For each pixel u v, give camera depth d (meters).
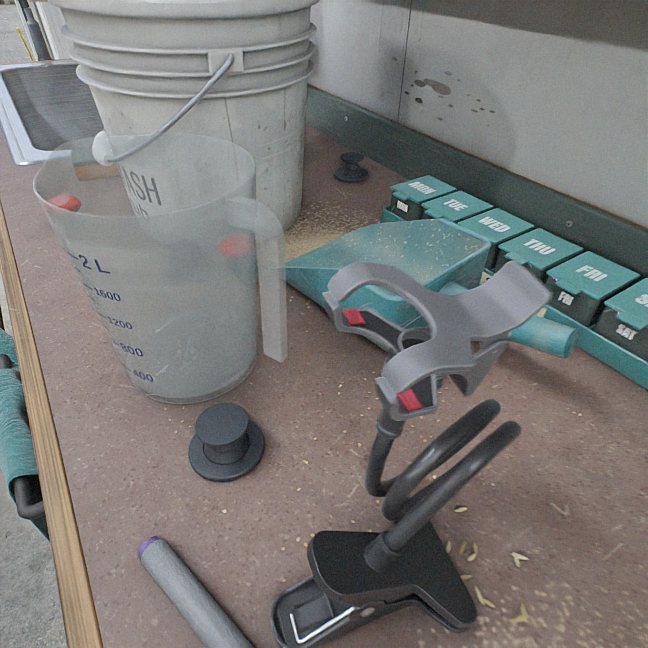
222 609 0.288
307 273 0.466
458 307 0.209
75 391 0.420
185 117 0.489
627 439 0.388
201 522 0.329
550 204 0.580
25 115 1.382
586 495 0.349
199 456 0.364
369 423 0.396
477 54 0.615
